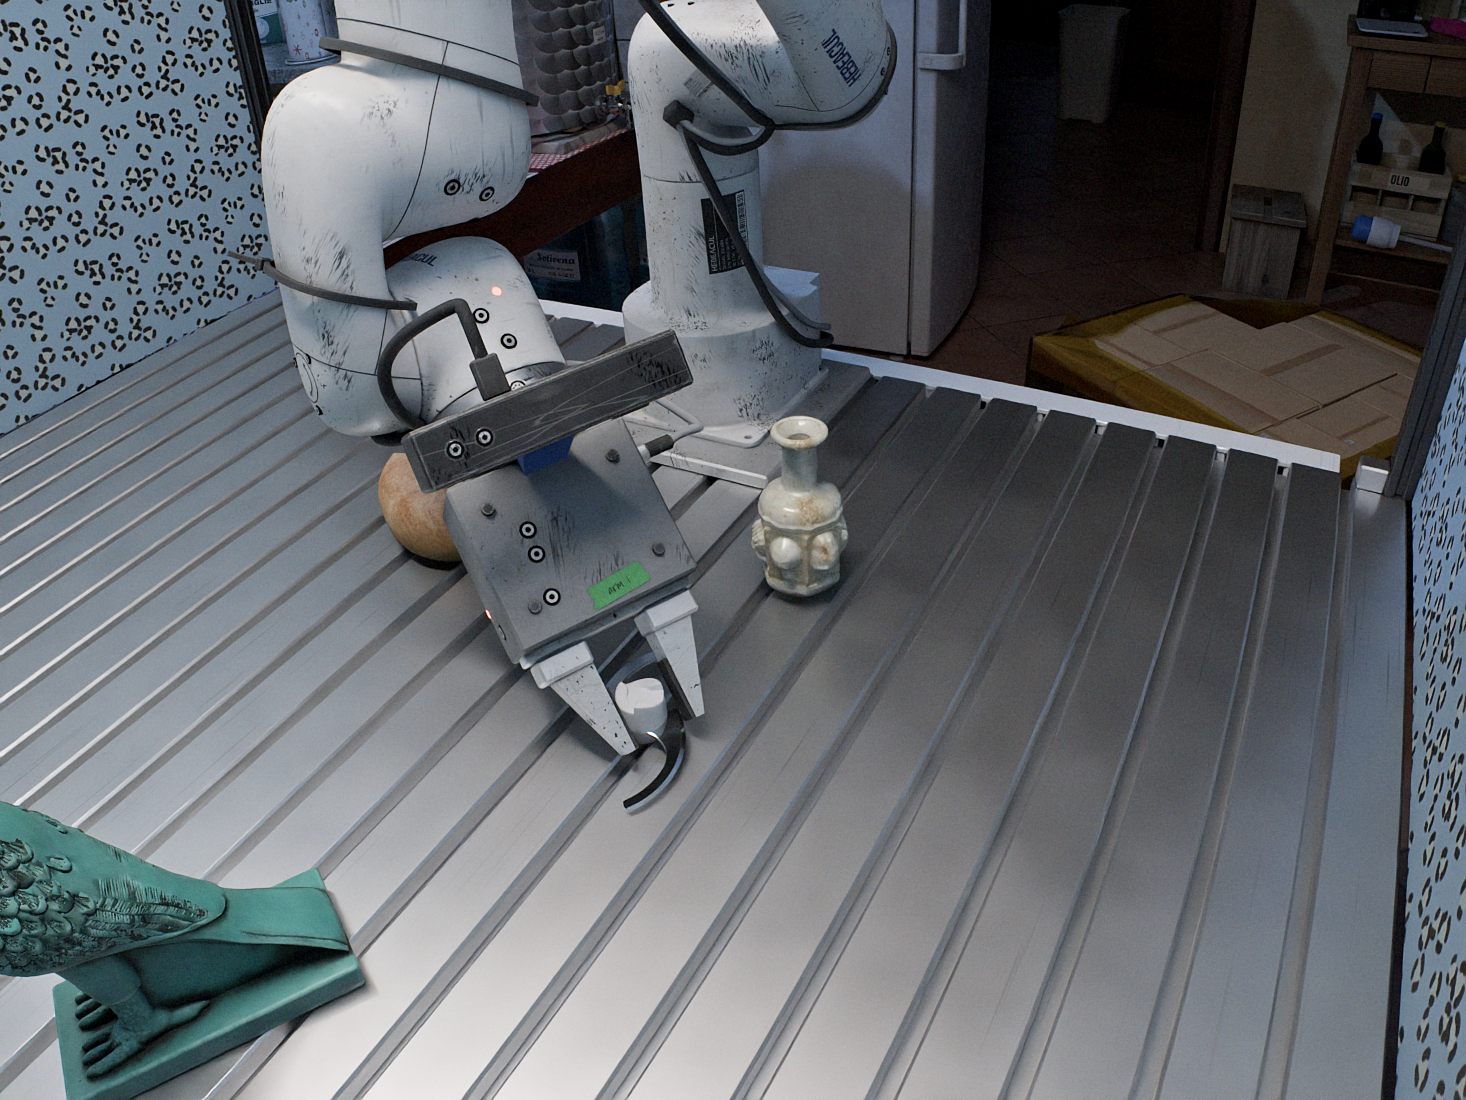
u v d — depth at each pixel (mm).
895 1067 393
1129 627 578
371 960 428
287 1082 381
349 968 408
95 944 335
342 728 544
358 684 572
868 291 2667
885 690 550
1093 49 4588
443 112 439
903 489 703
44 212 839
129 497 751
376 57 422
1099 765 498
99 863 348
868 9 552
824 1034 394
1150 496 682
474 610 621
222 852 477
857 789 496
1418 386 622
